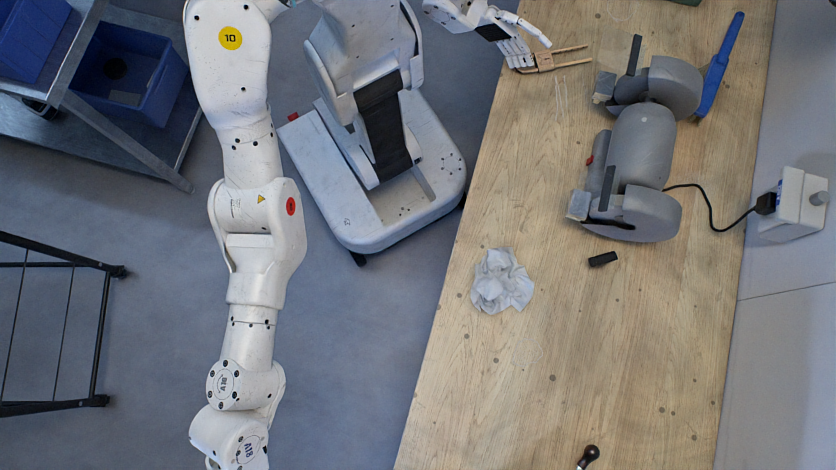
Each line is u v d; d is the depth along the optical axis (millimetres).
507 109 1229
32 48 1271
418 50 1063
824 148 969
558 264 1140
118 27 1891
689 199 1172
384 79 1125
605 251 1146
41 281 2060
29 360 1988
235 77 699
